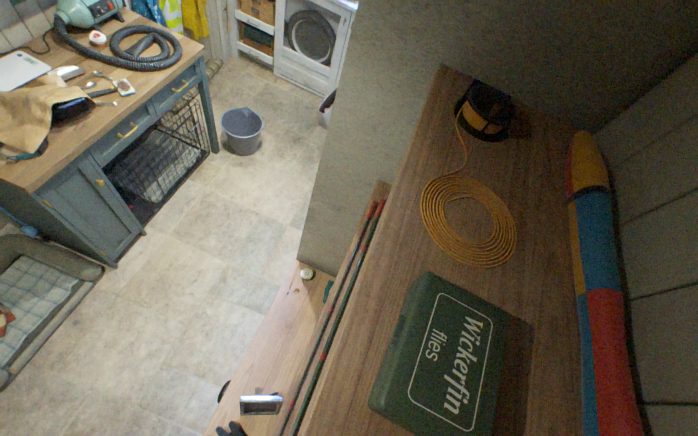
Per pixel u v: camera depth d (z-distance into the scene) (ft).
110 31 5.283
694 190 1.018
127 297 6.045
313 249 4.008
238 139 7.589
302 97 9.967
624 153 1.359
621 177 1.317
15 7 4.449
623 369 0.855
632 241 1.138
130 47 5.108
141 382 5.479
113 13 5.277
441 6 1.444
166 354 5.769
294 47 9.312
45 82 4.291
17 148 3.864
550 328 0.992
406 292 0.922
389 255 0.967
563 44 1.401
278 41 9.076
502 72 1.579
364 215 2.247
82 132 4.275
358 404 0.748
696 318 0.854
